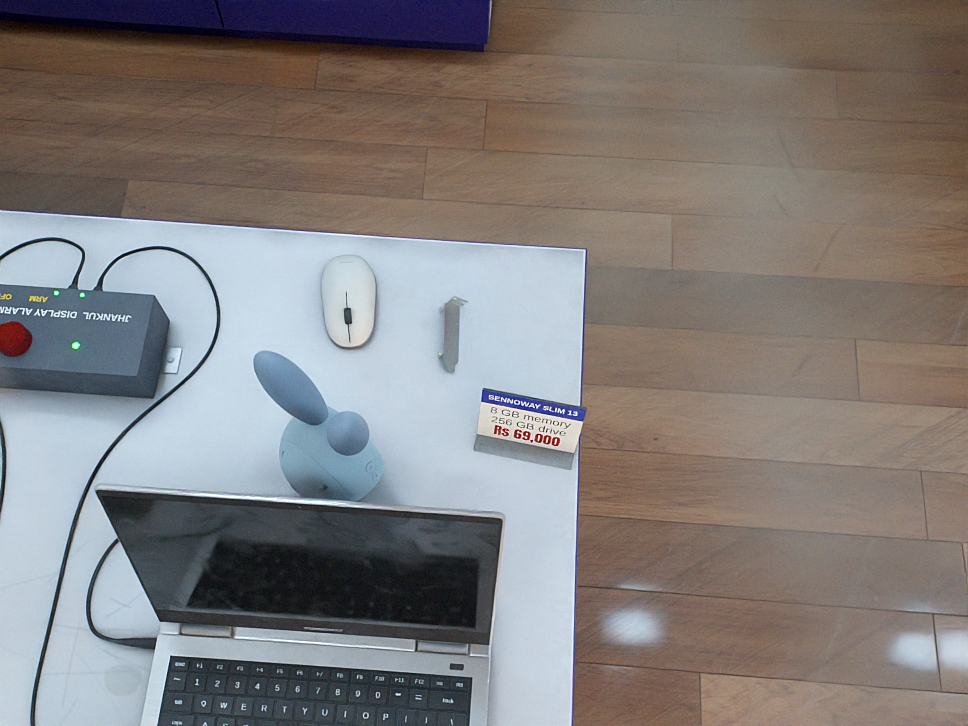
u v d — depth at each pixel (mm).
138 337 860
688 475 1722
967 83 2046
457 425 886
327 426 715
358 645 797
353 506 638
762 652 1606
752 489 1712
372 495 861
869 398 1778
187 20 1991
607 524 1688
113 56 2075
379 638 799
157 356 894
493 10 2125
